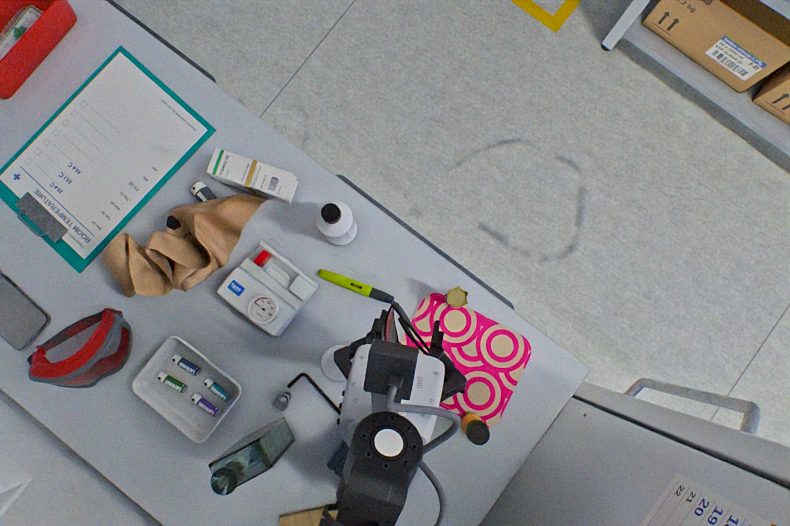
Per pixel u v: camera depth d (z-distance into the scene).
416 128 1.828
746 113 1.688
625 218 1.796
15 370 0.857
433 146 1.821
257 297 0.818
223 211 0.863
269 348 0.861
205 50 1.856
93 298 0.869
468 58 1.853
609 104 1.836
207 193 0.864
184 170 0.891
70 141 0.892
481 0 1.874
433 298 0.865
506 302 0.942
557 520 0.871
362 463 0.406
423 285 0.871
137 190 0.883
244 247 0.878
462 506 0.836
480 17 1.868
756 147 1.821
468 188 1.807
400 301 0.869
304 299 0.836
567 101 1.837
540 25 1.865
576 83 1.843
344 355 0.591
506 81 1.844
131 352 0.860
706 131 1.826
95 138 0.892
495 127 1.828
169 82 0.906
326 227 0.765
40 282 0.872
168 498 0.837
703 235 1.790
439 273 0.873
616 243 1.787
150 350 0.861
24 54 0.861
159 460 0.843
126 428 0.848
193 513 0.835
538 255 1.783
